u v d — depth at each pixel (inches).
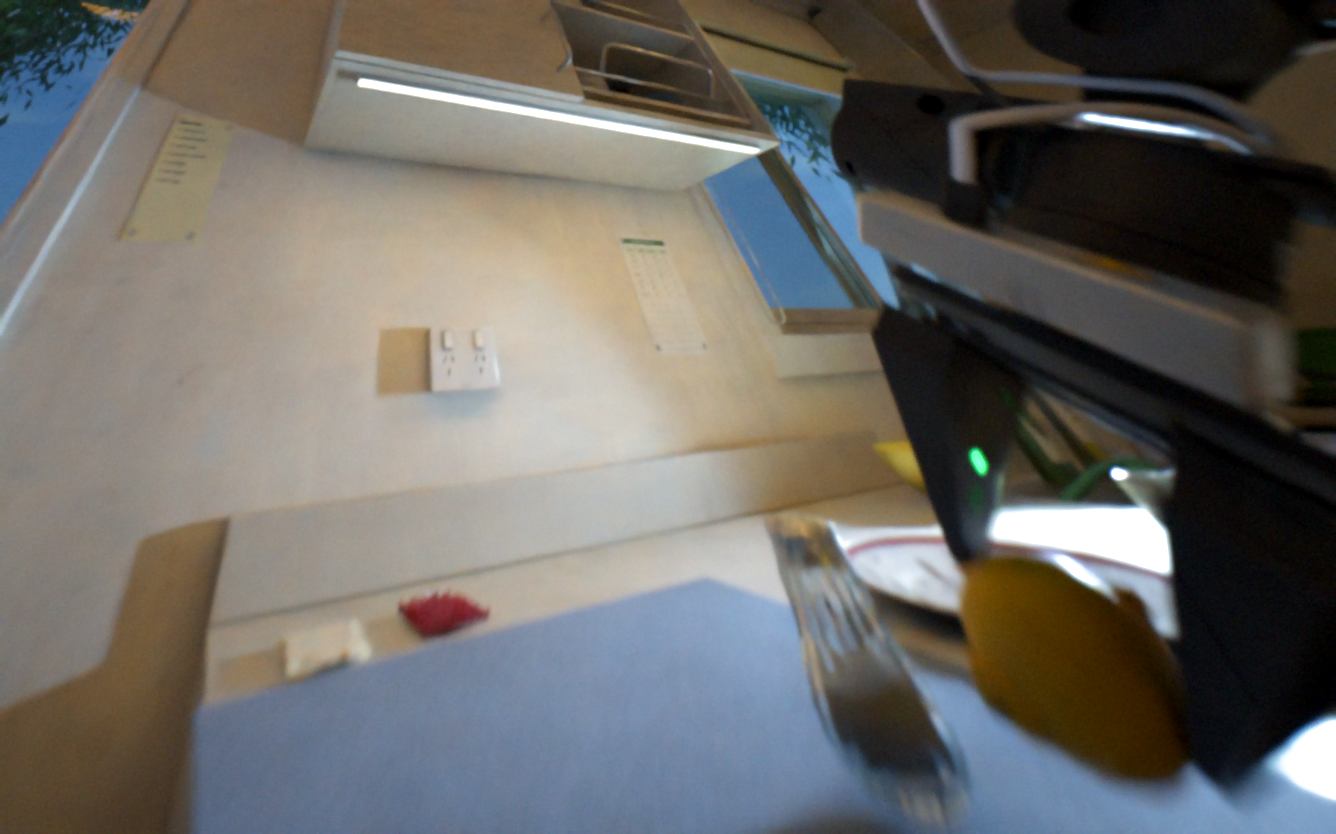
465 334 25.79
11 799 13.09
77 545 16.50
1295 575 4.52
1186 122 6.37
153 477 18.30
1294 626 4.53
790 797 8.00
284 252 25.99
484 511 20.82
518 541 20.54
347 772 9.13
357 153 32.07
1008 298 6.13
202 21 35.36
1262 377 4.55
